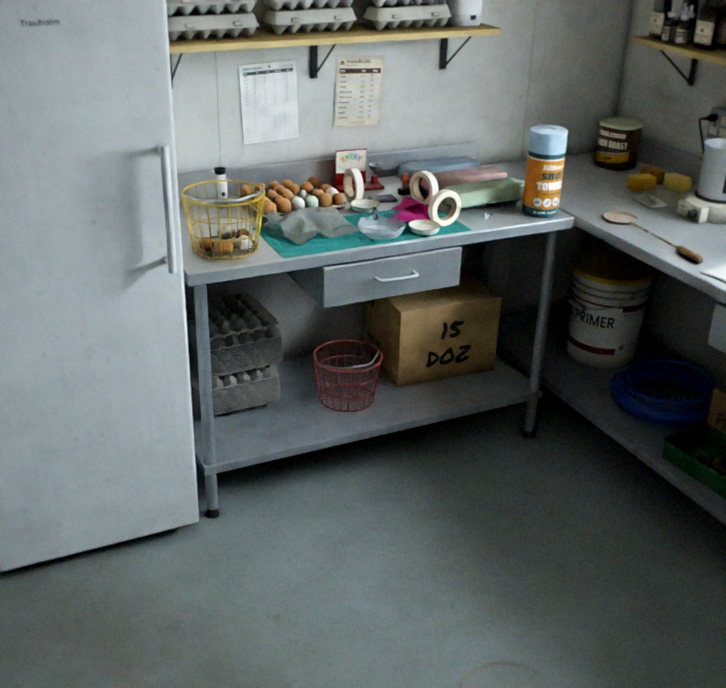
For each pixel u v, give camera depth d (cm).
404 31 315.1
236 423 327.4
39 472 272.8
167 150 242.9
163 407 280.9
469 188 323.6
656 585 289.2
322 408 337.6
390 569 293.0
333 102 336.9
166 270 263.0
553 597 283.5
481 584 287.9
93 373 266.9
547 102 374.8
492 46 354.1
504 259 398.9
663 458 314.1
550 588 287.0
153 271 261.6
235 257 280.9
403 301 346.3
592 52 373.8
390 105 346.7
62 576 286.9
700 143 353.5
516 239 397.1
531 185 316.5
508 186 327.1
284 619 272.9
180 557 295.8
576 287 362.8
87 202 245.9
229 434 321.2
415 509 320.2
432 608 278.2
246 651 261.6
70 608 274.9
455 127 362.1
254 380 331.9
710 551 304.1
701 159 354.5
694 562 299.1
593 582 289.8
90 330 261.1
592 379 360.9
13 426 263.5
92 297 257.3
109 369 268.4
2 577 285.9
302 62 325.9
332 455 347.8
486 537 307.8
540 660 261.1
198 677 253.0
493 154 374.5
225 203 320.6
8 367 255.7
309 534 307.2
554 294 418.9
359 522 313.3
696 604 282.2
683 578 292.3
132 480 287.1
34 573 287.8
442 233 304.3
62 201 243.1
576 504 324.7
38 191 239.5
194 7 287.3
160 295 265.4
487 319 354.0
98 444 277.0
